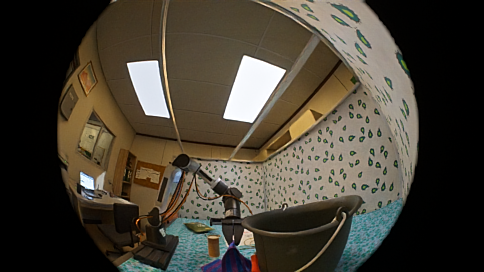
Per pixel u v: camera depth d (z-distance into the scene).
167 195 0.358
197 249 0.315
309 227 0.248
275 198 1.113
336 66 0.989
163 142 2.492
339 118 0.568
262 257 0.131
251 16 0.685
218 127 2.288
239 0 0.531
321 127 0.724
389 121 0.158
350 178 0.417
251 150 3.135
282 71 1.230
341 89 0.977
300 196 0.790
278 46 0.958
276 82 1.383
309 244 0.091
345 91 0.919
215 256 0.267
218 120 2.090
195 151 2.656
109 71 0.763
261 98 1.640
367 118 0.352
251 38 0.900
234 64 1.174
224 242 0.438
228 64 1.171
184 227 0.613
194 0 0.474
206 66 1.170
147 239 0.197
